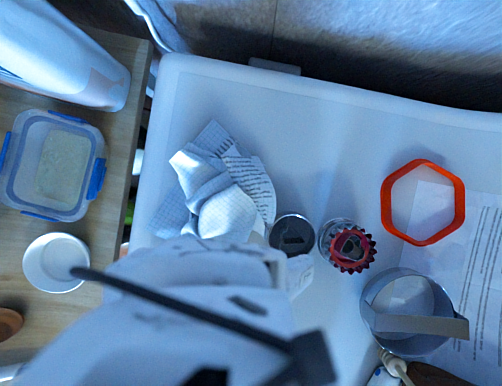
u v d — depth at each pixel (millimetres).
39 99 371
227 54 430
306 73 446
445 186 313
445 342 294
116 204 381
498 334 324
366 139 309
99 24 410
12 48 215
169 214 303
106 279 77
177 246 115
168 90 304
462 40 293
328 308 321
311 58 390
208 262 105
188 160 278
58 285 371
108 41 367
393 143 309
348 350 324
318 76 449
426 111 309
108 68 307
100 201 381
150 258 105
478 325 323
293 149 309
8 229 382
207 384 69
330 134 308
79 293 389
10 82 298
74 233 383
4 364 393
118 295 106
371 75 406
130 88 371
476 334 324
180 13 334
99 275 80
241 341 68
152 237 313
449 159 311
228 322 65
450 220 315
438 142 310
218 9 310
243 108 305
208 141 298
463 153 311
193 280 106
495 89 391
